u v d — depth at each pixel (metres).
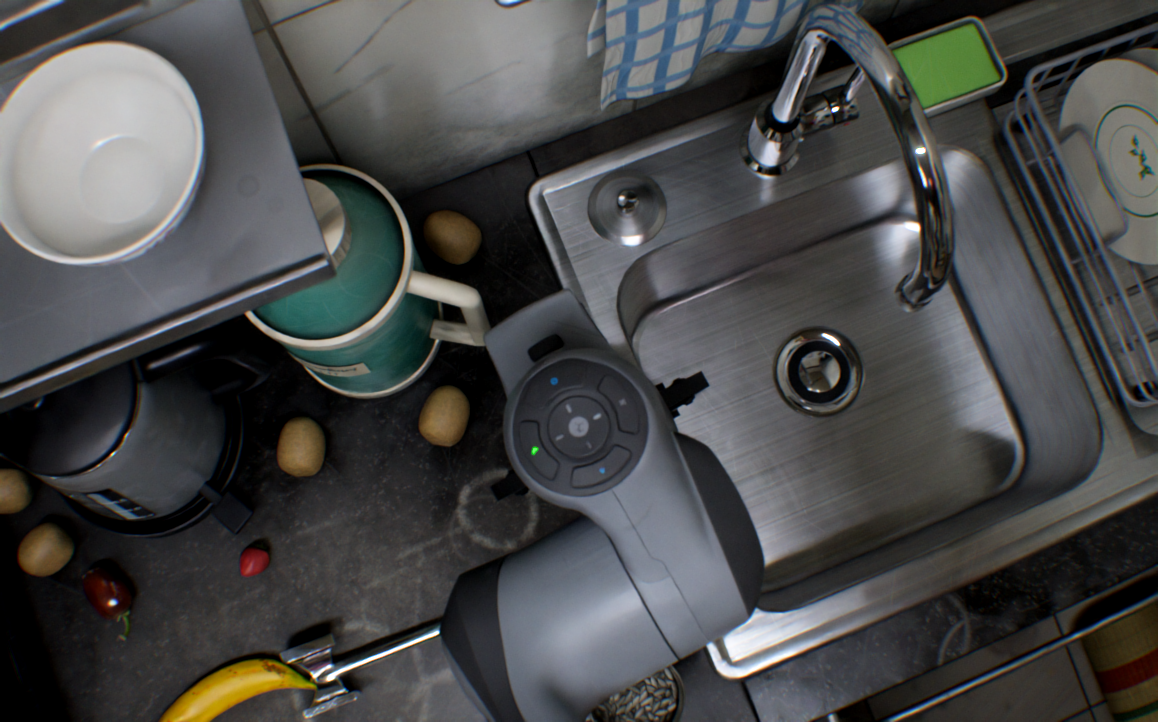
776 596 1.255
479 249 1.192
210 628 1.136
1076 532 1.146
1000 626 1.135
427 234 1.154
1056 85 1.223
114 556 1.146
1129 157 1.102
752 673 1.126
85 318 0.702
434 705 1.125
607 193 1.190
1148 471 1.155
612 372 0.704
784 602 1.189
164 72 0.670
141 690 1.126
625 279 1.188
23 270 0.706
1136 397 1.173
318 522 1.151
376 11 0.841
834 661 1.131
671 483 0.713
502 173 1.204
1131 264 1.168
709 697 1.126
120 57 0.674
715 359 1.348
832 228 1.337
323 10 0.812
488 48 0.963
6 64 0.378
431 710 1.125
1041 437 1.287
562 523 1.151
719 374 1.345
